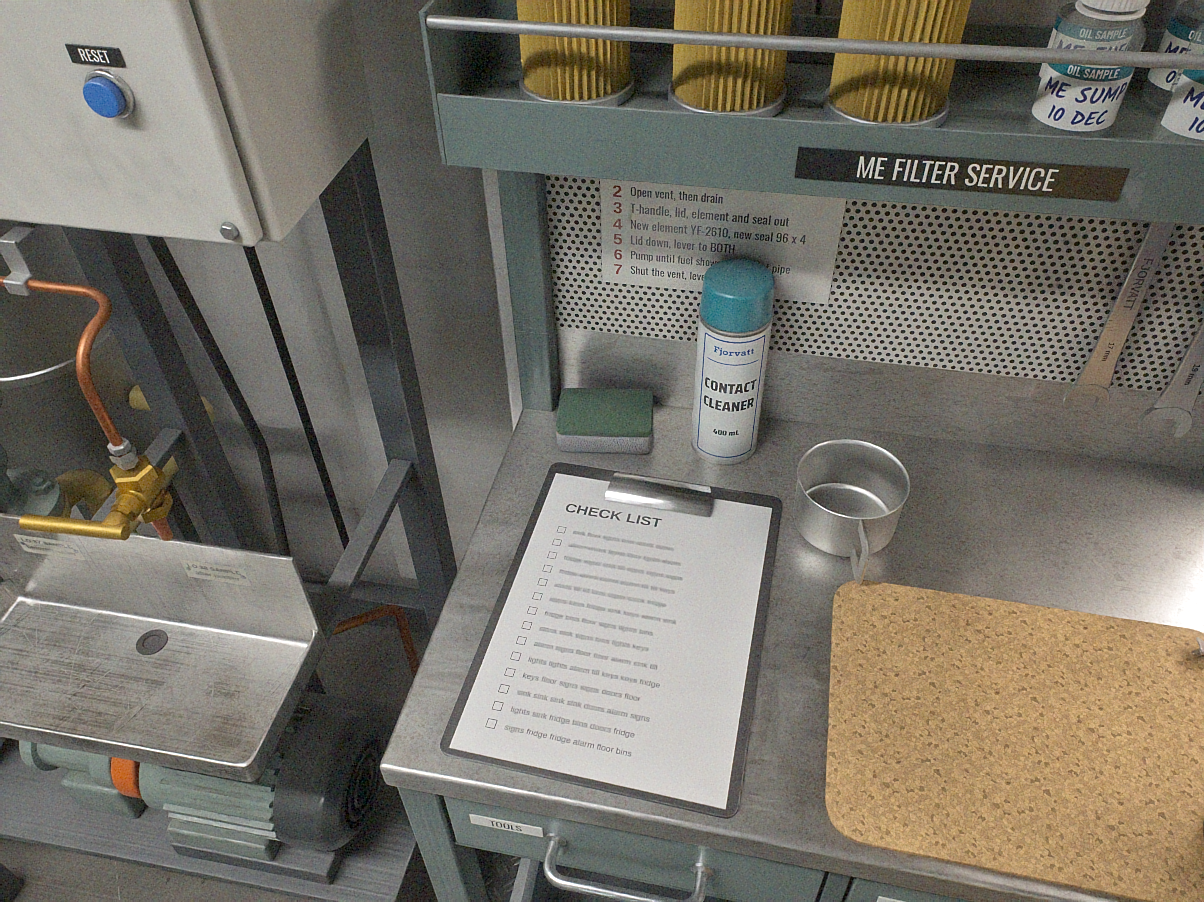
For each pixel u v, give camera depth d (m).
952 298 0.837
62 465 1.292
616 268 0.885
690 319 0.910
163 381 1.054
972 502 0.891
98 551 0.845
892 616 0.797
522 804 0.707
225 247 1.321
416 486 1.092
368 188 0.846
